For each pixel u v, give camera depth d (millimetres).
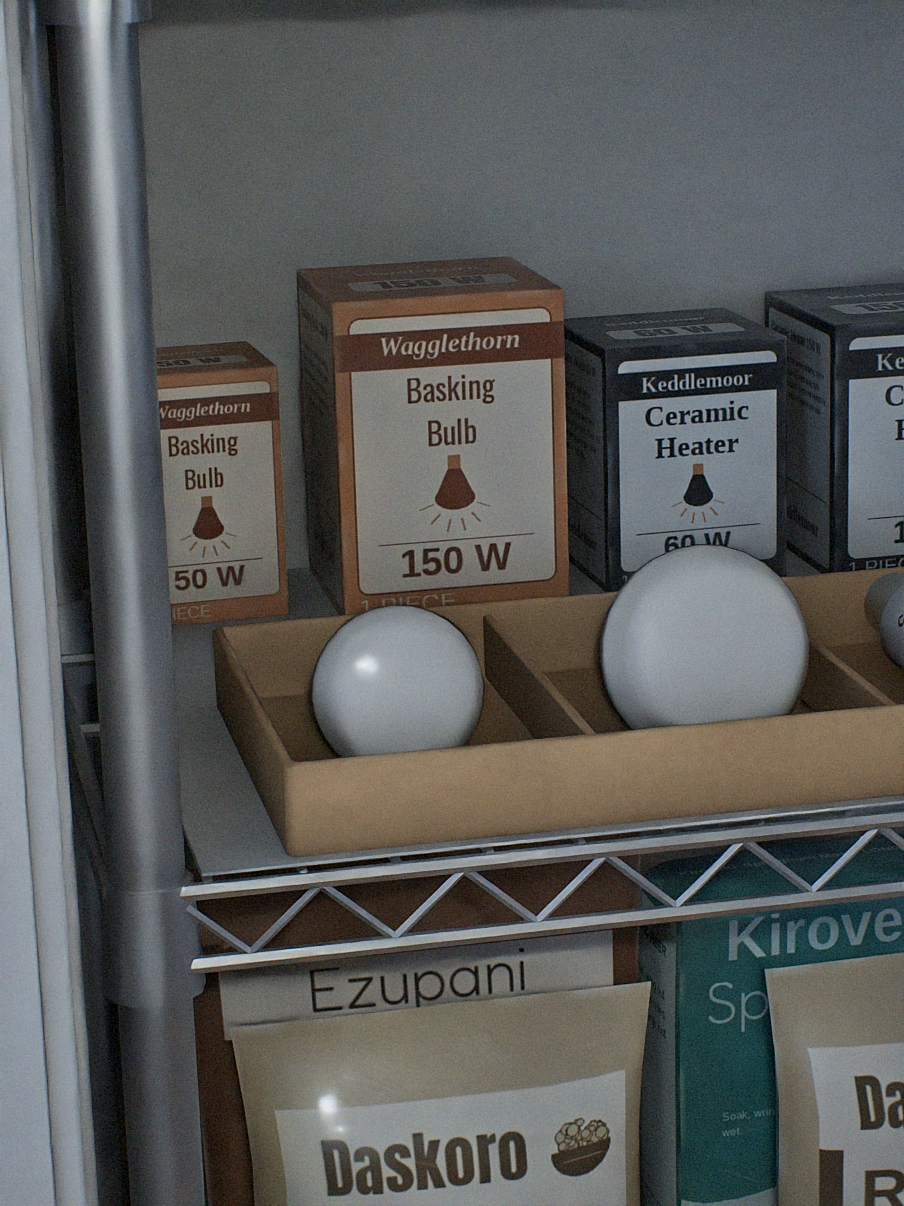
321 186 1329
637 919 983
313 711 1111
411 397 1219
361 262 1342
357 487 1224
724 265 1381
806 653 1038
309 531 1321
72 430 1333
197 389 1223
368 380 1213
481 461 1232
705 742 984
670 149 1360
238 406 1229
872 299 1313
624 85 1348
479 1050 1136
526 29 1331
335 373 1210
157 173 1312
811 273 1391
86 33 869
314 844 963
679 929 1325
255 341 1341
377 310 1206
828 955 1339
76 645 1301
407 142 1333
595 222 1362
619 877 1229
